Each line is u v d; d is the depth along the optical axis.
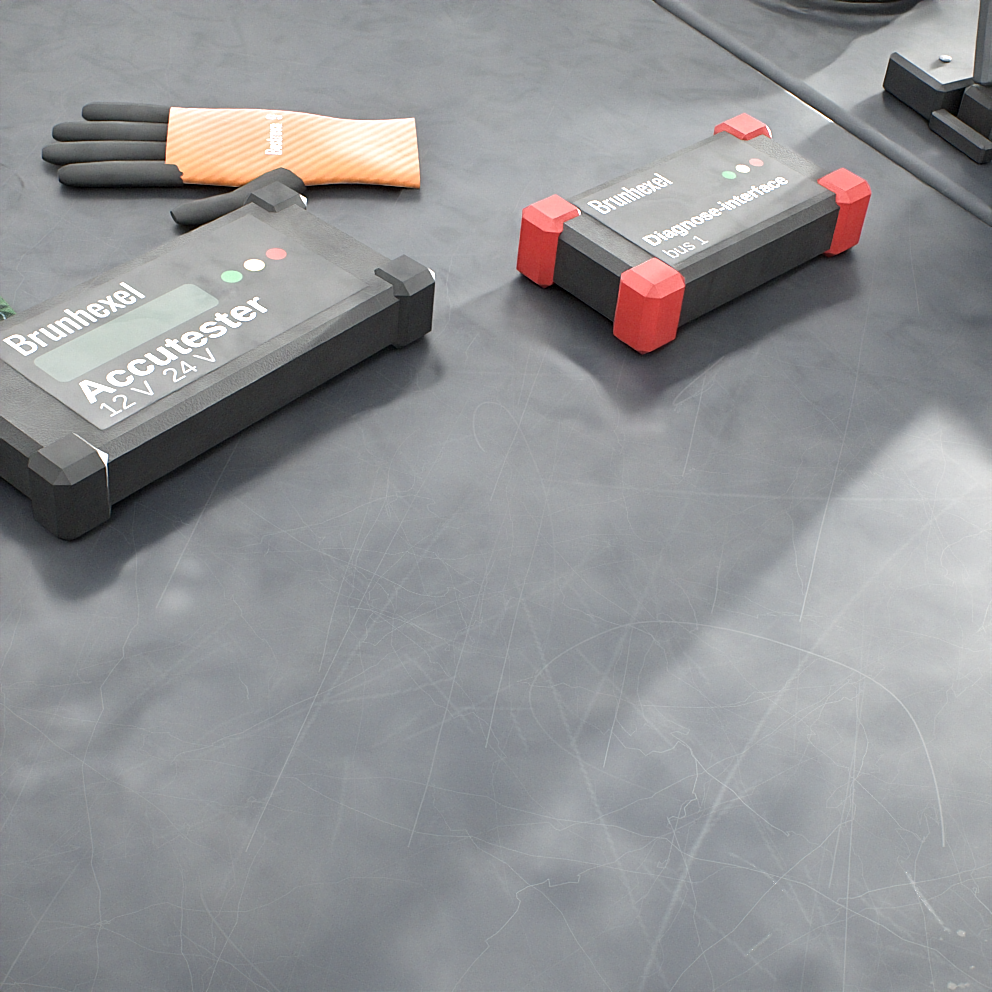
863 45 1.327
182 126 1.121
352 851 0.732
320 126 1.138
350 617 0.833
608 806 0.762
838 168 1.187
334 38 1.260
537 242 1.028
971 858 0.759
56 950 0.685
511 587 0.858
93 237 1.048
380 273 0.970
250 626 0.823
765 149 1.107
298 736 0.776
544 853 0.740
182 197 1.089
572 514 0.902
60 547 0.850
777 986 0.702
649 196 1.052
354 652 0.816
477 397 0.967
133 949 0.688
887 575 0.888
